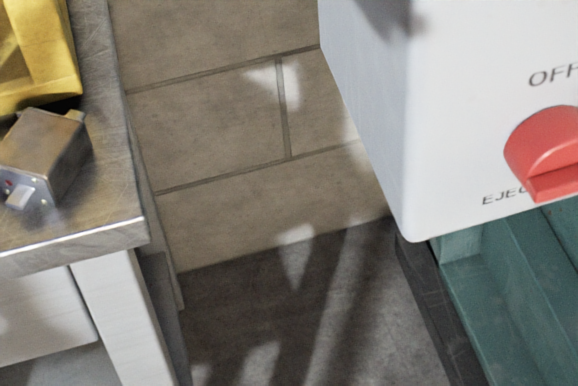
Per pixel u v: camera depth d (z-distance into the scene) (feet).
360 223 5.141
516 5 1.200
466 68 1.254
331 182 4.808
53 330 2.177
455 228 1.521
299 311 4.756
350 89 1.661
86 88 2.112
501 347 4.247
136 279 2.087
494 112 1.340
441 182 1.419
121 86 2.158
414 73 1.243
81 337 2.230
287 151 4.533
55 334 2.190
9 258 1.799
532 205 1.546
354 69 1.587
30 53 1.923
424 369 4.484
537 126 1.352
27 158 1.839
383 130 1.475
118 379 3.867
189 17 3.780
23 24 1.868
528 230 3.605
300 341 4.629
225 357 4.581
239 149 4.418
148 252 4.312
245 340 4.647
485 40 1.228
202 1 3.744
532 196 1.337
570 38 1.279
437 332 4.427
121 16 3.671
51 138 1.876
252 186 4.635
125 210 1.851
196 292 4.867
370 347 4.586
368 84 1.506
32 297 2.067
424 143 1.340
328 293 4.827
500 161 1.429
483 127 1.356
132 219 1.836
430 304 4.534
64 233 1.815
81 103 2.078
